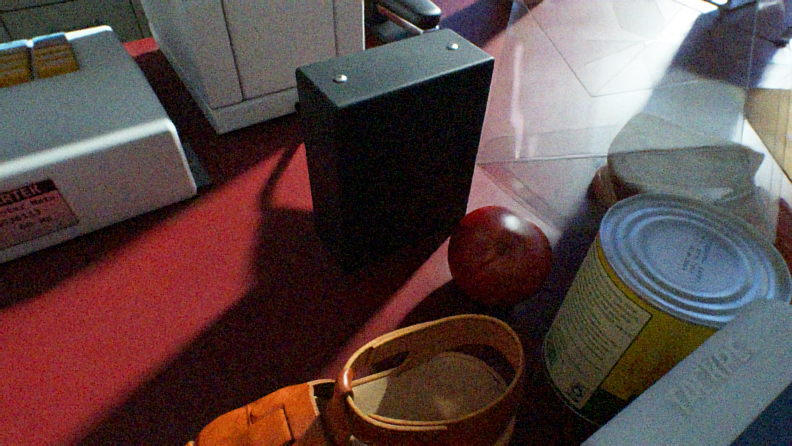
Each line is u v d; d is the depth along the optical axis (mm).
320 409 241
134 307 289
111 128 303
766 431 118
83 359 264
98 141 294
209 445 198
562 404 258
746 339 133
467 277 272
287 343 276
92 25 1545
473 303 301
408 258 324
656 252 205
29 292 293
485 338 242
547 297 306
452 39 273
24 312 283
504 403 203
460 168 306
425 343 239
